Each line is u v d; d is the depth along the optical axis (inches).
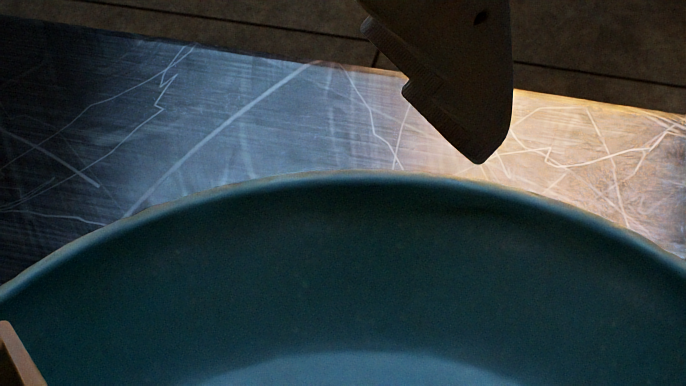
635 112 12.07
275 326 10.59
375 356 10.53
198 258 10.49
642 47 60.25
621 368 10.06
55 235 11.65
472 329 10.46
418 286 10.53
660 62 59.70
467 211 10.36
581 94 58.91
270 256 10.55
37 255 11.54
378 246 10.54
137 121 12.32
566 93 58.99
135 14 63.15
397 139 12.03
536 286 10.31
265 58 12.66
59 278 10.17
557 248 10.22
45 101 12.52
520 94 12.27
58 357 10.22
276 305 10.58
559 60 60.08
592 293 10.16
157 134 12.22
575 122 12.03
